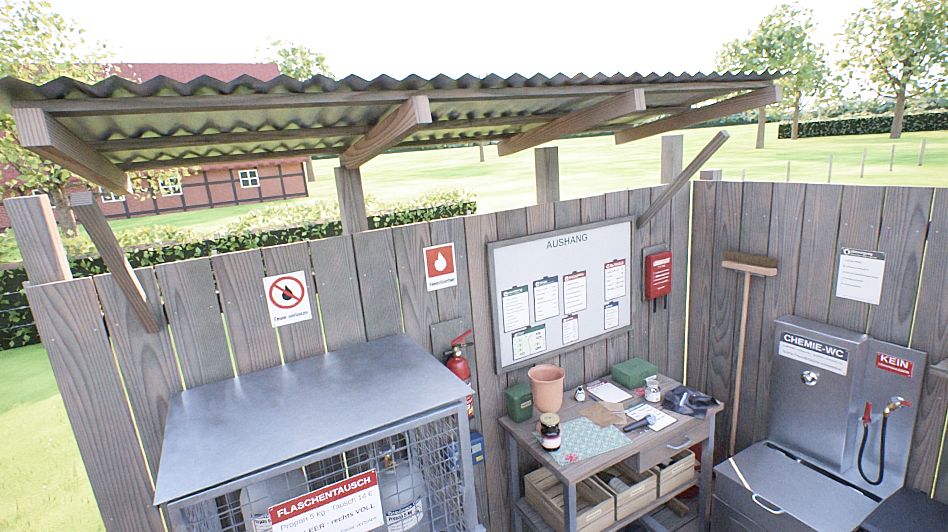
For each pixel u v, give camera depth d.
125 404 1.669
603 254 2.607
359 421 1.445
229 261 1.743
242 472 1.254
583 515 2.191
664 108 2.236
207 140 1.384
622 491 2.310
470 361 2.337
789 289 2.481
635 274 2.740
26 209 1.497
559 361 2.634
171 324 1.691
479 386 2.390
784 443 2.523
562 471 2.015
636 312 2.846
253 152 1.826
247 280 1.784
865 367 2.214
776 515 2.158
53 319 1.529
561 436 2.243
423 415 1.474
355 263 2.034
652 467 2.461
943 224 1.905
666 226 2.833
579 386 2.507
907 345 2.086
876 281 2.136
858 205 2.145
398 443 2.191
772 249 2.519
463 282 2.235
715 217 2.772
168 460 1.331
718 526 2.459
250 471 1.257
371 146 1.594
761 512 2.223
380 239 2.001
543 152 2.400
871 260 2.138
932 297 1.978
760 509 2.225
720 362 2.927
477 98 1.367
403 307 2.110
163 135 1.344
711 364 2.987
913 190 1.966
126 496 1.723
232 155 1.744
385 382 1.673
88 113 0.968
